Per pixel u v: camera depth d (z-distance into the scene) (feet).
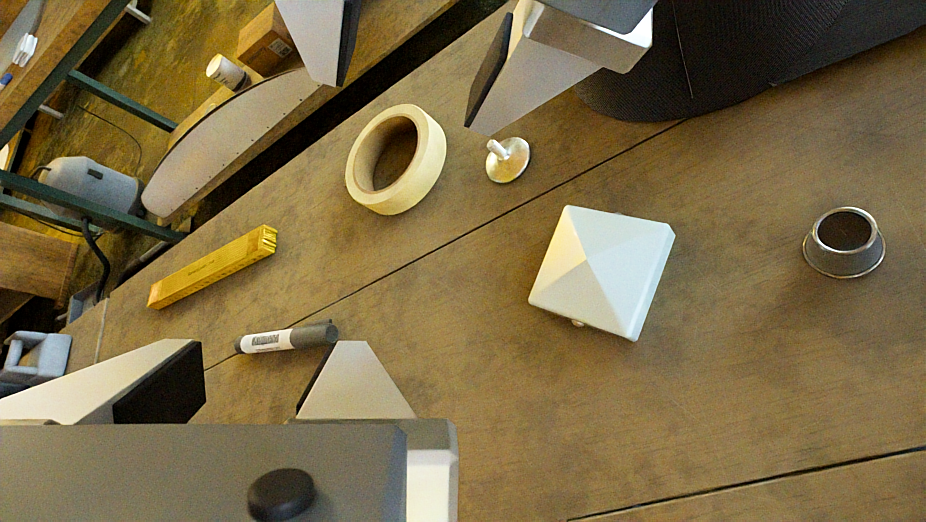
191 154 6.674
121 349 2.240
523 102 0.461
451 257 1.322
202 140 6.539
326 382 0.329
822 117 0.926
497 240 1.256
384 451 0.187
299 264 1.692
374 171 1.626
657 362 0.950
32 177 8.524
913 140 0.837
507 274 1.206
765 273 0.895
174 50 11.566
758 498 0.797
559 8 0.316
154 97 11.285
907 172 0.827
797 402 0.809
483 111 0.482
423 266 1.368
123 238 9.613
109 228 9.230
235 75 7.287
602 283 0.980
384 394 0.315
